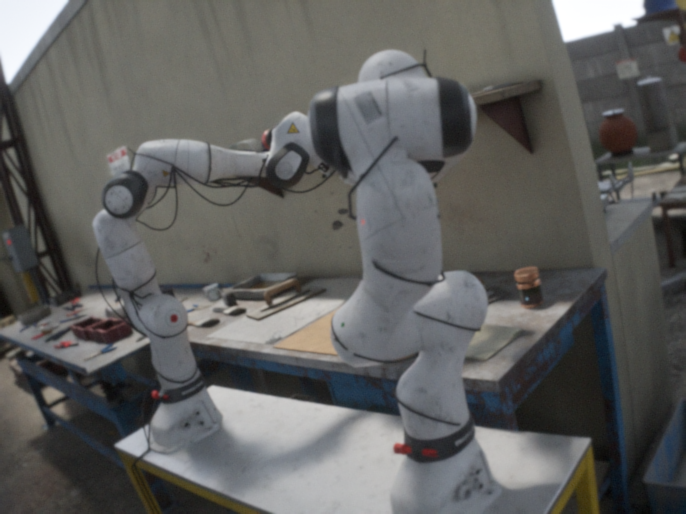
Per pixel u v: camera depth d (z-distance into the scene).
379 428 1.282
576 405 1.785
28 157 4.650
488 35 1.552
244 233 2.725
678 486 1.476
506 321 1.369
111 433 3.514
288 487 1.146
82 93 3.480
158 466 1.384
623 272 1.751
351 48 1.903
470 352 1.251
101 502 2.699
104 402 2.515
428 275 0.786
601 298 1.496
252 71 2.284
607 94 7.312
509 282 1.630
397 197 0.692
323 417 1.411
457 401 0.918
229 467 1.289
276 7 2.065
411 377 0.936
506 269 1.801
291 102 2.195
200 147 1.356
